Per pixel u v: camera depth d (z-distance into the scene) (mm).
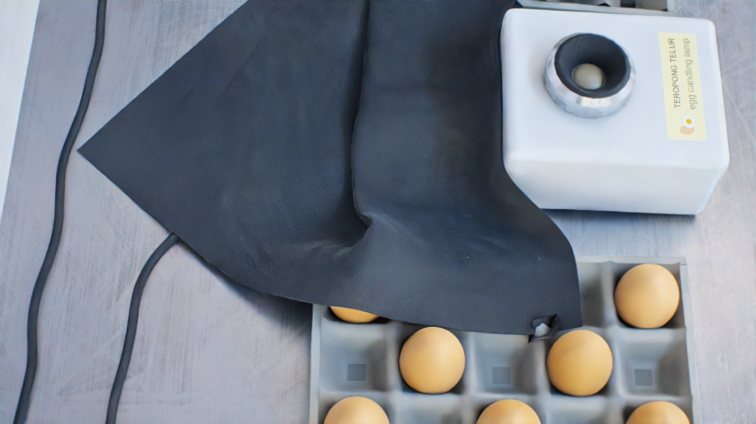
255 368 893
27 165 954
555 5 1001
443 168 950
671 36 924
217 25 1013
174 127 972
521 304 888
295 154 962
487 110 953
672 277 880
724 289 932
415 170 948
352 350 892
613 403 862
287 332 905
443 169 950
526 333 878
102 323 902
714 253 945
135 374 887
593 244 944
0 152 464
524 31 921
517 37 919
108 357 892
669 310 879
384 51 987
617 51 893
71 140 958
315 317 880
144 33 1009
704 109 899
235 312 910
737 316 923
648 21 930
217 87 988
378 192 938
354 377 890
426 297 875
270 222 938
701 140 887
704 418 889
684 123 893
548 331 884
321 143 967
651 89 904
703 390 898
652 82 907
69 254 924
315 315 881
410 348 853
